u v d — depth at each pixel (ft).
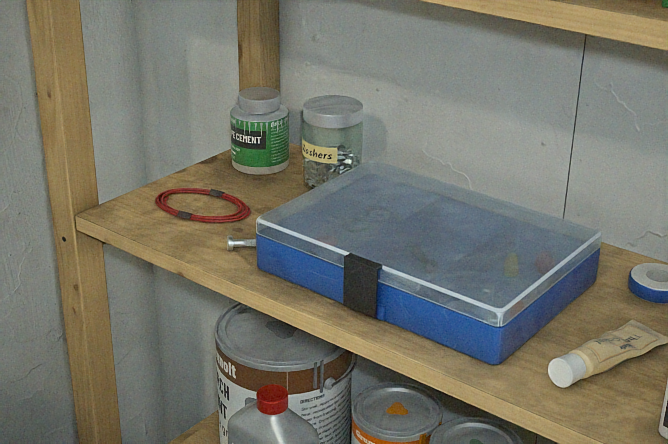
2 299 4.649
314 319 3.066
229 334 4.135
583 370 2.731
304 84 4.279
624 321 3.067
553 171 3.684
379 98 4.060
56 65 3.418
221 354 4.068
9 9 4.248
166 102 4.857
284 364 3.949
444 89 3.854
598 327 3.036
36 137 4.541
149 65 4.842
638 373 2.830
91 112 4.746
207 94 4.664
